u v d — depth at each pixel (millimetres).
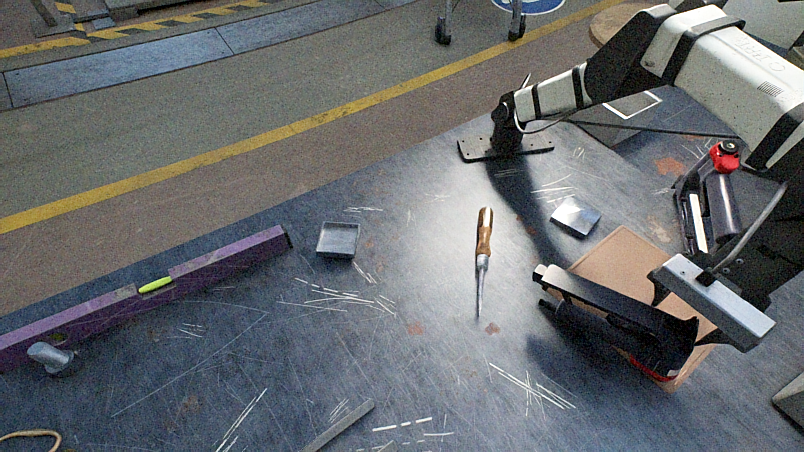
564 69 2444
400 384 627
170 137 2075
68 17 2623
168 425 599
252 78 2366
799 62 965
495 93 2321
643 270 747
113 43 2507
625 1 2860
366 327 678
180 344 664
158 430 596
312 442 567
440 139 946
